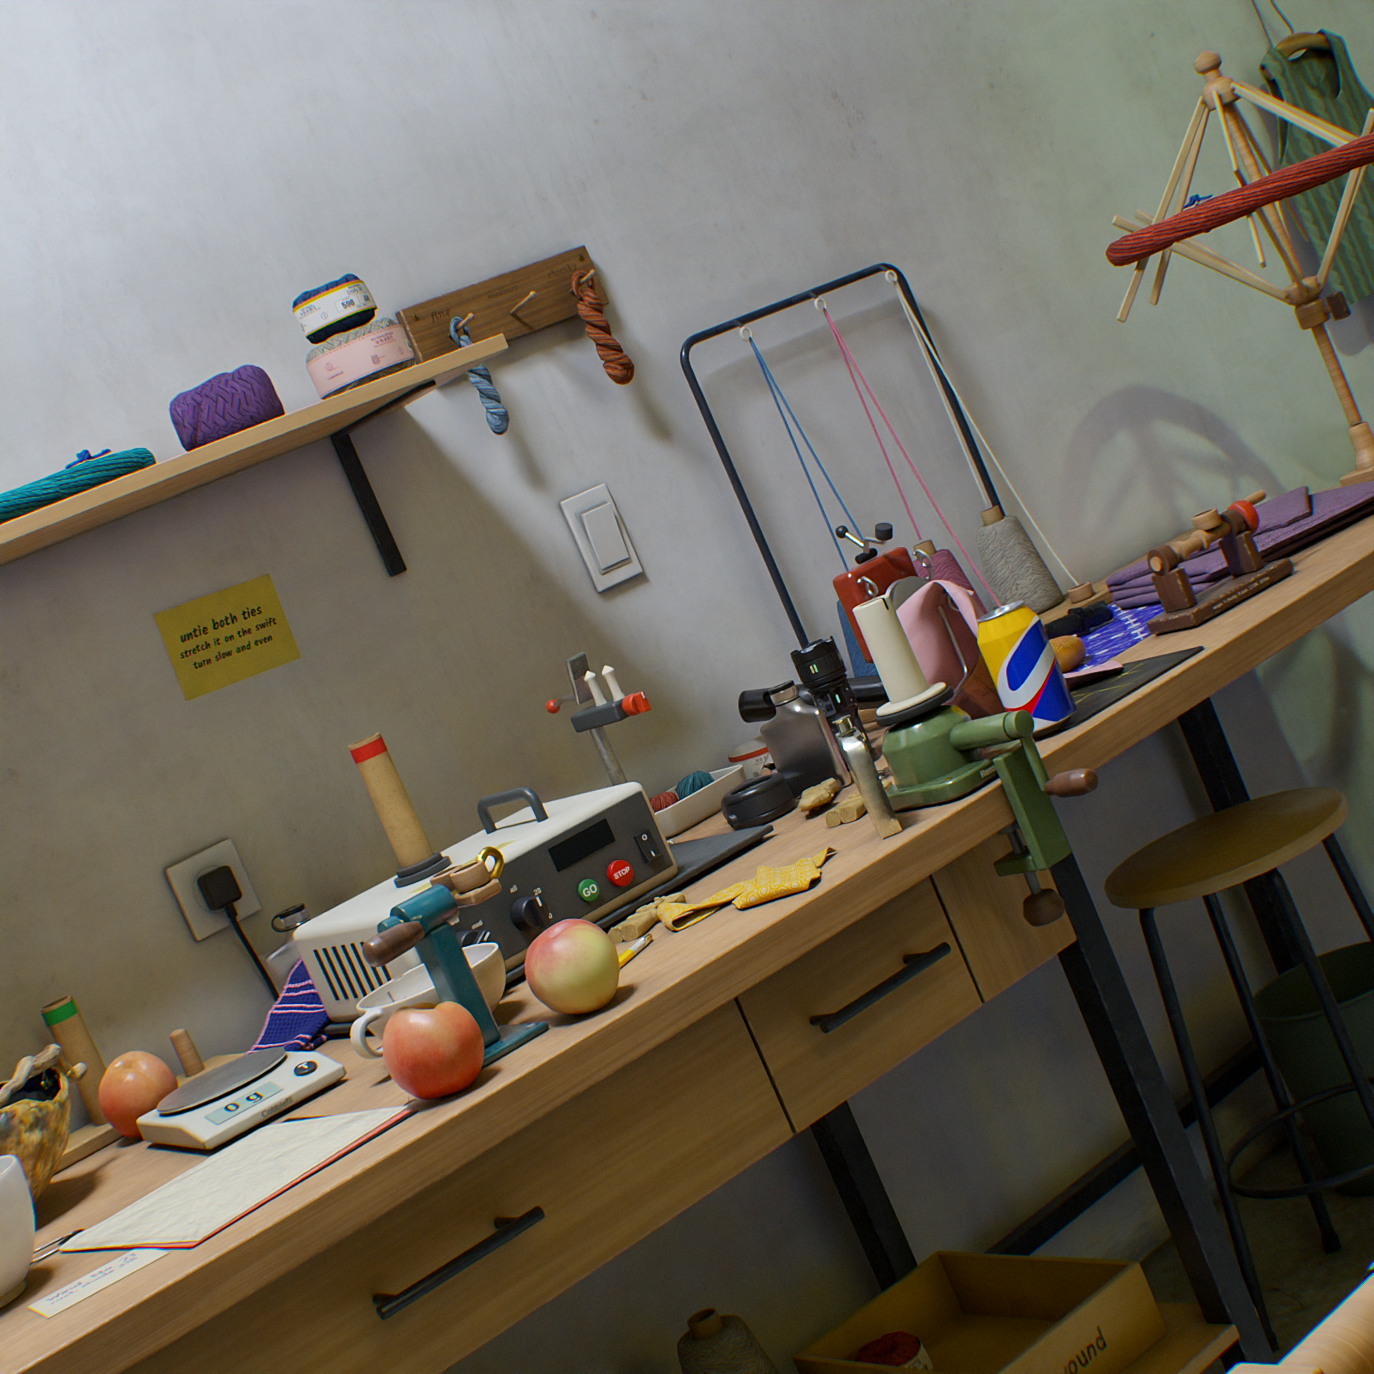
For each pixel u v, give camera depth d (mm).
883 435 3180
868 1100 2983
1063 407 3389
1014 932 2344
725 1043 2125
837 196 3206
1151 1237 3226
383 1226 1903
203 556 2582
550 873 2285
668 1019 1964
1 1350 1677
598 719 2487
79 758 2462
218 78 2687
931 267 3285
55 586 2477
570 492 2875
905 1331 2707
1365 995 3002
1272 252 3730
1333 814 2648
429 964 1985
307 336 2572
